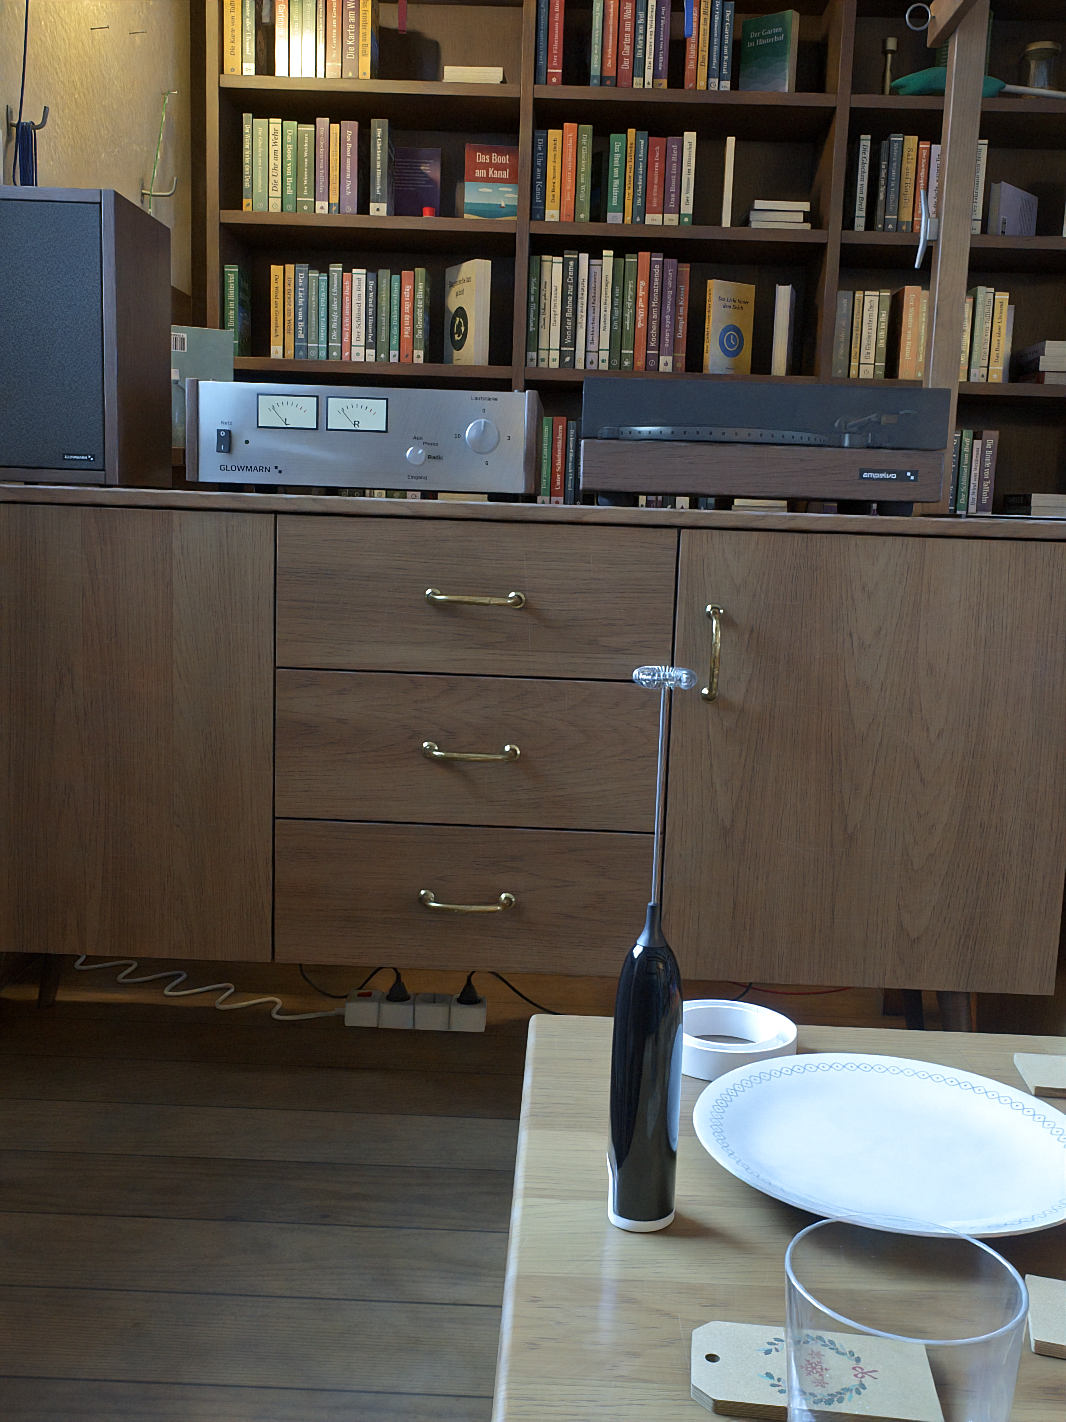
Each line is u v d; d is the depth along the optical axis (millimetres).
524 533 1645
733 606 1652
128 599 1667
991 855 1689
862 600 1648
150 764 1696
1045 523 1626
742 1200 666
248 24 2861
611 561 1648
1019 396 2932
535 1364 533
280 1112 1774
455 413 1692
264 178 2906
